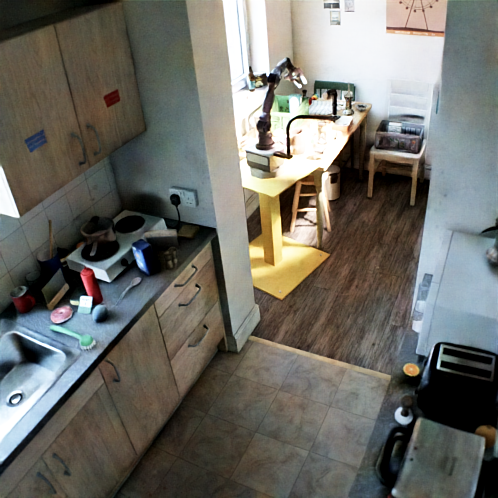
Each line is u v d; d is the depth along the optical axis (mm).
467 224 1864
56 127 1827
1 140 1612
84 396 1877
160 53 2064
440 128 1706
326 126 3719
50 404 1672
